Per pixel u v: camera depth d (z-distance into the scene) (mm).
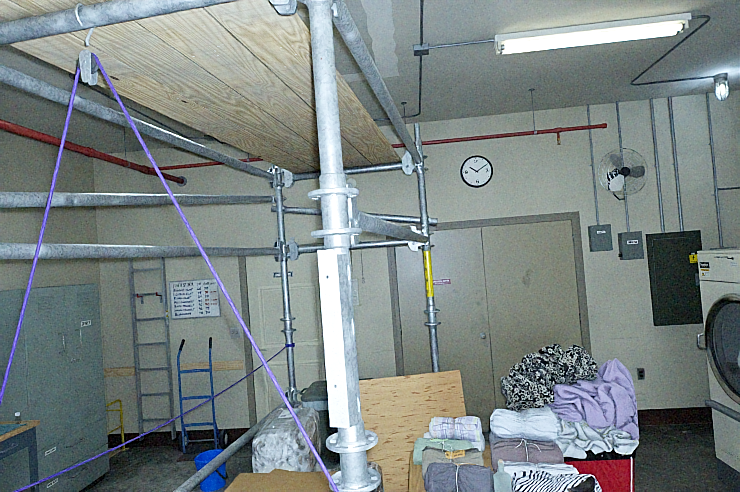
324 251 1055
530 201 5077
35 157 4685
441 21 2979
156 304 5428
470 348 5095
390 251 5189
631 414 2953
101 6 1199
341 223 1078
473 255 5111
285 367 5287
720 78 4339
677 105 4961
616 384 2973
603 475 2903
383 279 5201
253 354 5322
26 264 4477
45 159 4812
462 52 3464
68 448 4148
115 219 5491
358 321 5217
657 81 4436
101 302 5486
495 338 5074
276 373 5295
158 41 1447
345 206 1090
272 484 2234
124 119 2030
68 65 1561
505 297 5072
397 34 3108
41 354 3935
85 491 4379
